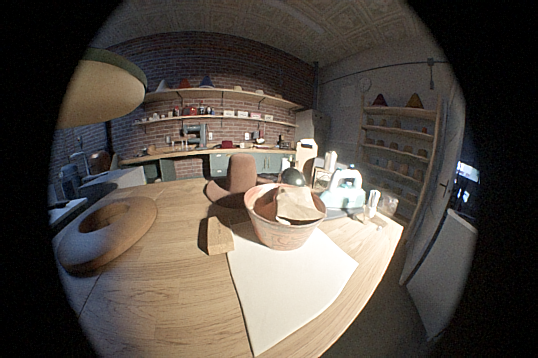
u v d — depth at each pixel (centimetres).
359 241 28.4
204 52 145.4
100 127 95.5
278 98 205.9
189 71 149.0
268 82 212.2
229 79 183.1
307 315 14.1
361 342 42.3
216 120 202.1
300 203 28.9
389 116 121.8
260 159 198.7
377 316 53.3
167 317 11.0
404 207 116.7
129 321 7.6
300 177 42.3
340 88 197.7
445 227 32.4
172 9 62.8
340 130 223.0
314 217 22.6
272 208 29.5
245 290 17.8
